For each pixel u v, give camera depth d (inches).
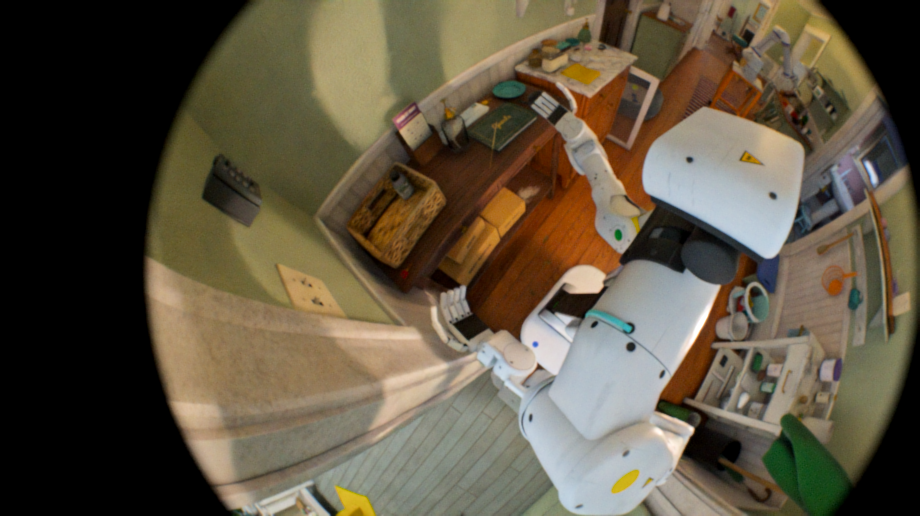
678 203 5.04
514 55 34.37
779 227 2.89
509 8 24.00
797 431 11.32
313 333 7.43
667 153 4.71
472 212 32.31
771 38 26.80
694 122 5.04
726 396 44.95
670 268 7.23
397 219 28.79
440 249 28.55
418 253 27.70
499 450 47.58
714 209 4.12
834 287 24.47
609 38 59.23
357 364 8.68
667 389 50.95
